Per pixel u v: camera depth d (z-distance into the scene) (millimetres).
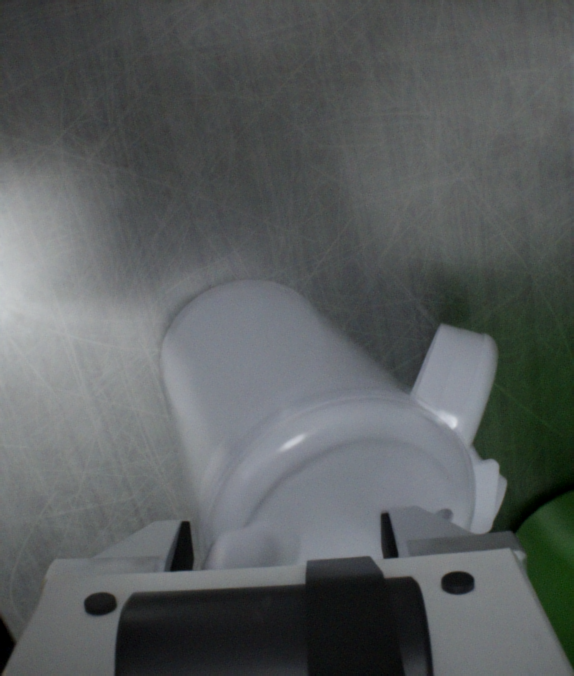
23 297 284
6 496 310
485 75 299
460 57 294
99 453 314
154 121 274
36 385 297
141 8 258
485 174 314
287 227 301
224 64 273
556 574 348
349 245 310
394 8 280
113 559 188
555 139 316
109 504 324
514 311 341
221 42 270
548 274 339
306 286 311
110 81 265
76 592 164
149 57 265
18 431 302
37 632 150
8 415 298
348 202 303
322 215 303
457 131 304
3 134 262
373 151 299
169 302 299
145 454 320
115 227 284
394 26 283
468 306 334
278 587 138
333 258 310
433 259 322
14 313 285
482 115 305
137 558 188
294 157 292
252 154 287
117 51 262
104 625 152
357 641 117
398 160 302
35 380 296
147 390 310
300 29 275
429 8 284
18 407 298
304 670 123
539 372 357
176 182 284
